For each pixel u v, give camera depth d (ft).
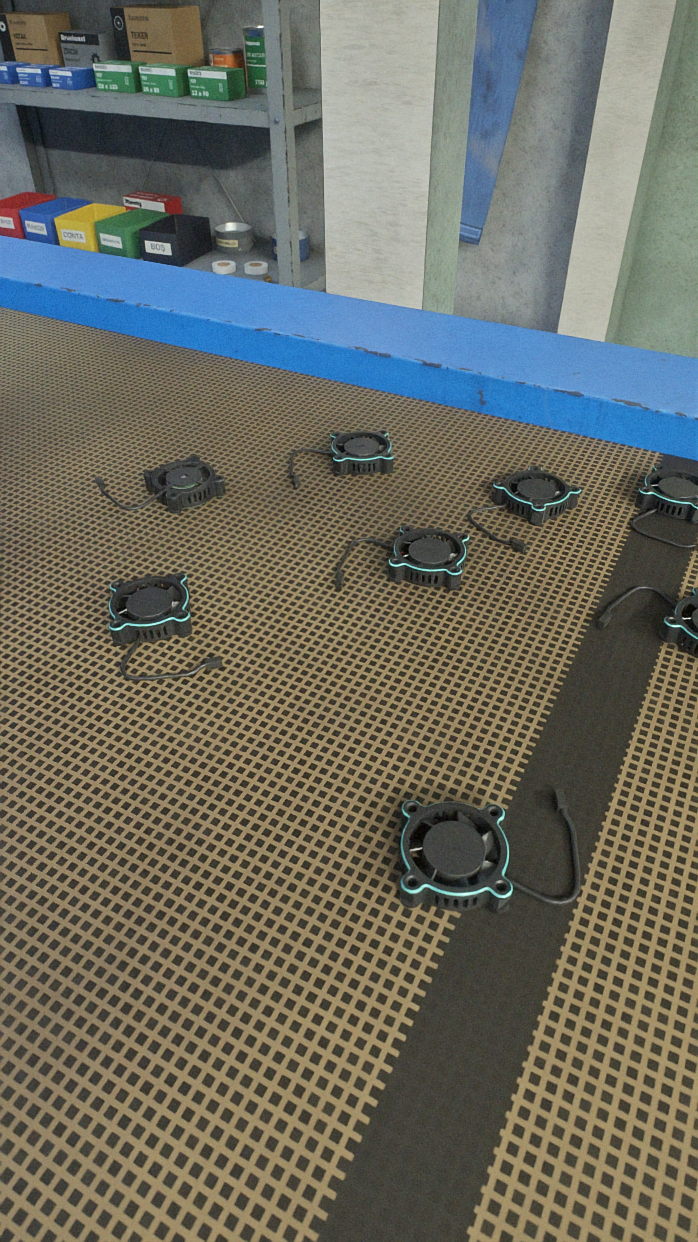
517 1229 0.672
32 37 6.092
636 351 1.958
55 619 1.277
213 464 1.648
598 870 0.929
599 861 0.938
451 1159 0.711
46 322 2.262
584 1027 0.796
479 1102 0.745
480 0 4.743
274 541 1.437
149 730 1.097
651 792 1.013
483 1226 0.674
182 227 6.457
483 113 5.083
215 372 1.996
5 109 7.093
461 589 1.329
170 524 1.481
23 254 2.588
